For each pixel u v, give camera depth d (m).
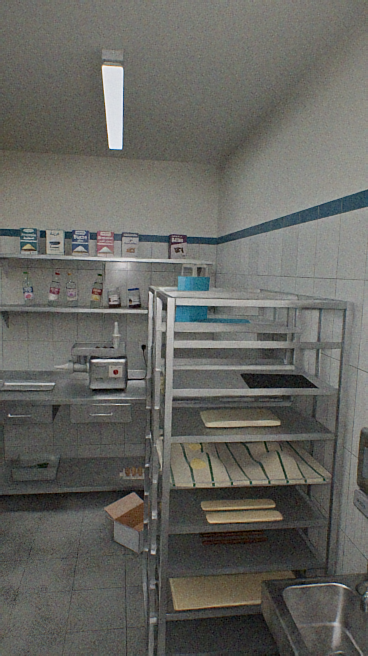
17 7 1.566
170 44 1.789
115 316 3.792
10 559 2.805
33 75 2.120
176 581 1.801
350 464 1.580
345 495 1.611
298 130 2.090
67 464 3.721
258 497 1.849
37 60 1.965
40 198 3.597
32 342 3.723
